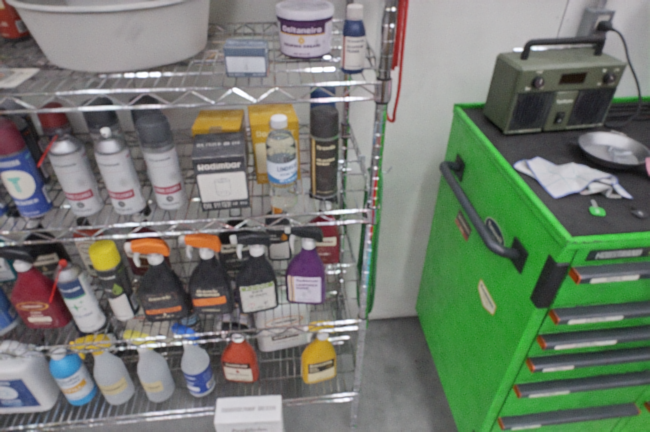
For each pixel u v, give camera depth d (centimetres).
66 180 88.0
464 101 136.2
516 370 103.7
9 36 94.2
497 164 101.6
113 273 109.0
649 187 92.9
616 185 93.0
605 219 83.9
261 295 117.3
